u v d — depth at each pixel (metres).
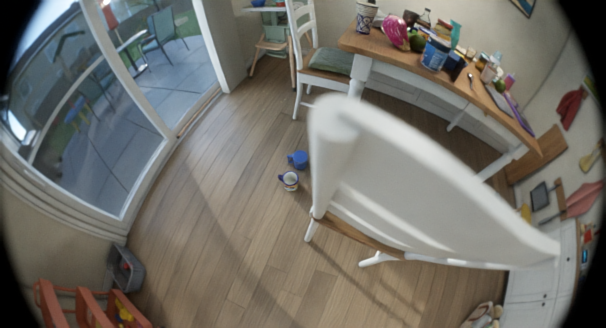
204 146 1.221
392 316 0.658
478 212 0.067
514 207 0.861
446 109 1.264
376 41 0.521
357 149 0.106
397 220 0.195
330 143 0.097
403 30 0.430
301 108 1.386
